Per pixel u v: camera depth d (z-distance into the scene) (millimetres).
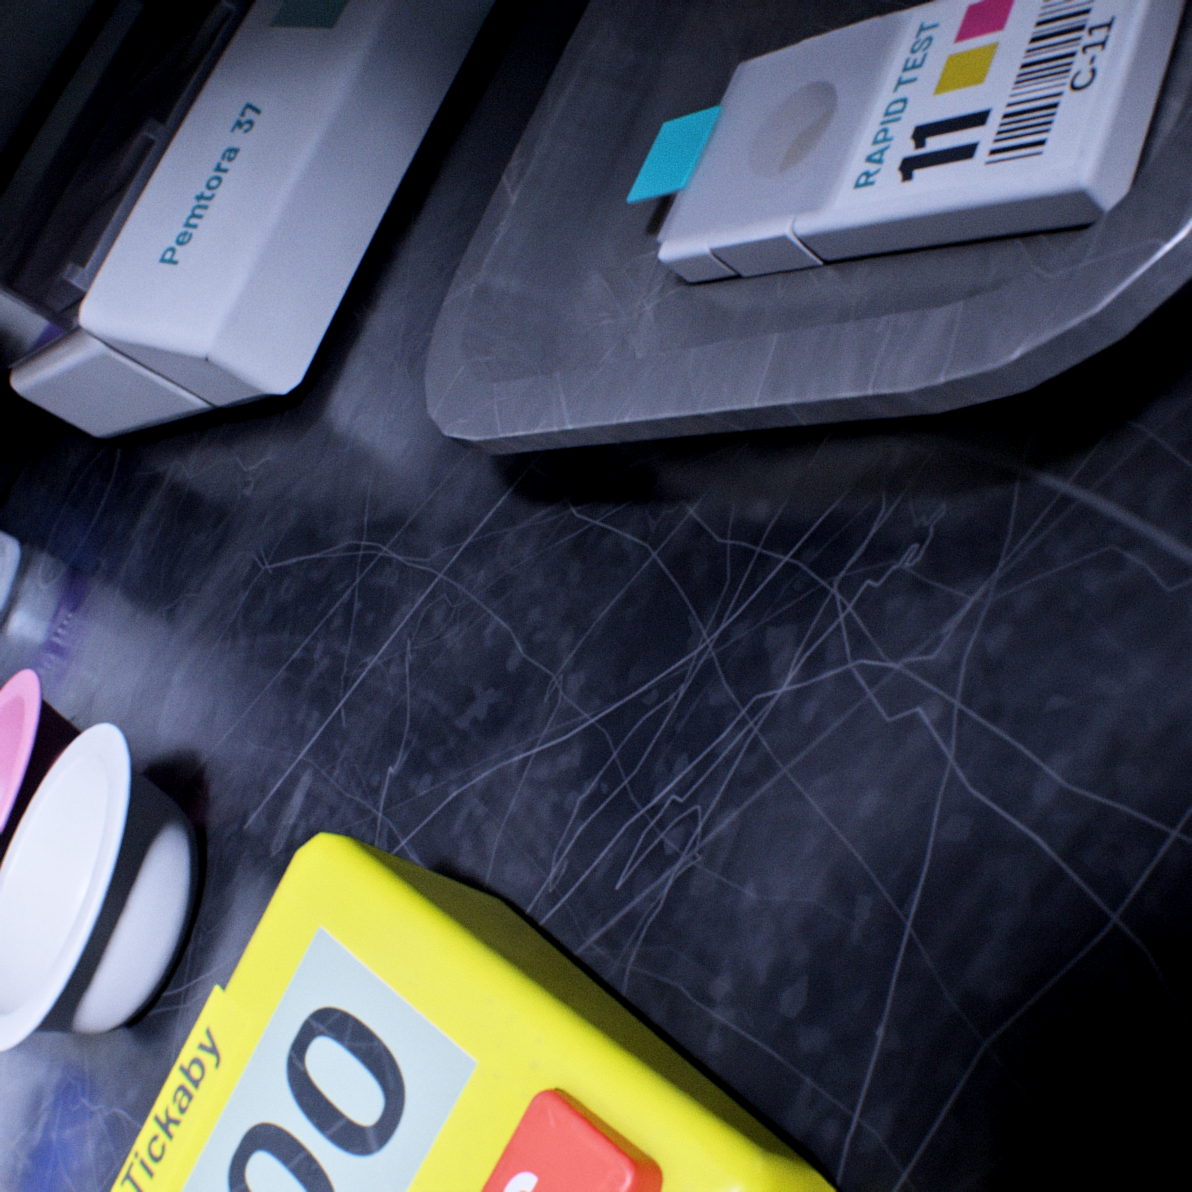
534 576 192
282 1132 131
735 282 178
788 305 166
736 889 136
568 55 211
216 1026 143
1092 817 108
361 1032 130
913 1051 111
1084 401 128
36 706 282
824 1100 116
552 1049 118
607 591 177
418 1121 122
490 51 316
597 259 203
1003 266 139
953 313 114
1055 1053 101
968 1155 102
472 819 177
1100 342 104
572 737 169
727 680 151
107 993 216
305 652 241
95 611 361
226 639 274
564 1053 117
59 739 289
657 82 210
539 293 200
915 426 146
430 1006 127
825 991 121
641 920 144
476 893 154
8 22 553
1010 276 138
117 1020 222
